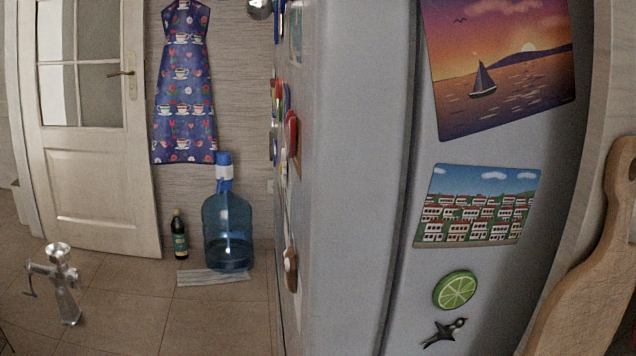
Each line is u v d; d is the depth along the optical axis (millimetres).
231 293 1792
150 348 1318
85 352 1190
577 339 192
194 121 1973
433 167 277
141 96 1887
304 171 324
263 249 2239
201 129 1970
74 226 1985
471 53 265
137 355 1257
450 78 266
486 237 292
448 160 277
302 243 337
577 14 269
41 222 2021
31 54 1813
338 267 285
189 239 2191
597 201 210
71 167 1929
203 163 1980
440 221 284
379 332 319
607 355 247
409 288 295
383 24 258
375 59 261
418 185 279
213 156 1977
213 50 2039
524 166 286
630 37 192
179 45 1939
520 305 317
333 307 292
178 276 1888
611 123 200
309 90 292
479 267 299
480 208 286
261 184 2178
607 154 204
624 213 190
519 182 287
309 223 290
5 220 2135
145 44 2001
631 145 188
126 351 1266
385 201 279
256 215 2206
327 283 287
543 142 284
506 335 324
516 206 291
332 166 271
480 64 266
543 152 286
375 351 324
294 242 414
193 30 1960
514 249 300
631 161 199
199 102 1963
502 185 285
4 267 1612
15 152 1937
